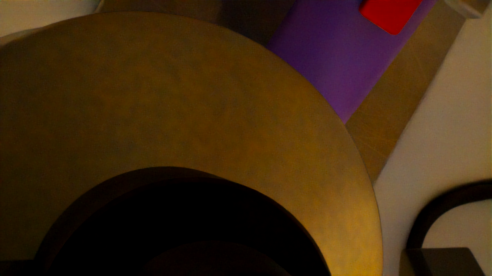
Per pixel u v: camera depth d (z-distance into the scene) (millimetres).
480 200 420
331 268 135
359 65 319
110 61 130
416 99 409
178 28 136
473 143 422
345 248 138
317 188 135
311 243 109
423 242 420
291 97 139
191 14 382
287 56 321
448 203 415
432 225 420
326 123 141
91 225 103
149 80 130
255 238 108
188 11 382
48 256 107
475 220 425
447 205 415
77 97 127
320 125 140
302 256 109
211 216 106
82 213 108
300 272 109
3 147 125
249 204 107
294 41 320
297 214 131
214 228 106
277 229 108
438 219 420
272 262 95
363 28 314
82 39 132
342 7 314
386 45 319
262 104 135
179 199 105
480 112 422
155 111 127
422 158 416
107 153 123
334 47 316
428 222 413
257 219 108
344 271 138
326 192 136
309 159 136
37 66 130
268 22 391
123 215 104
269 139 132
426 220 413
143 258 105
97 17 135
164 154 123
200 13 383
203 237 106
